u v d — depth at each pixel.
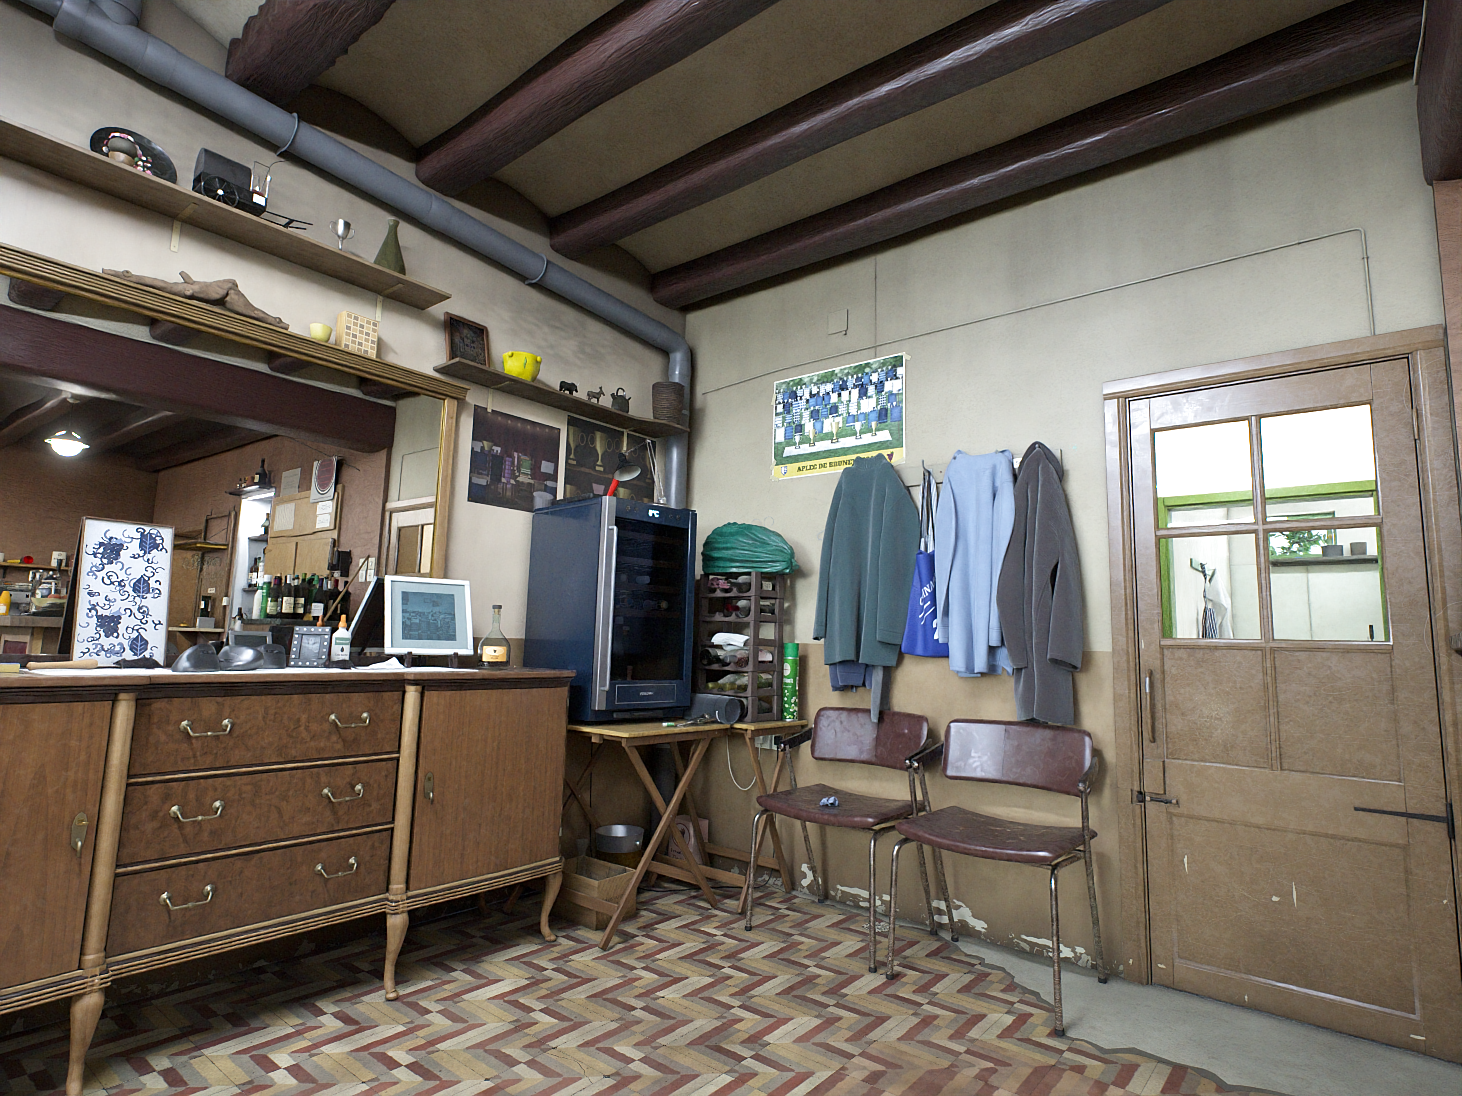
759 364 3.873
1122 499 2.735
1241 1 2.318
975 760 2.829
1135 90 2.628
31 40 2.171
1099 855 2.663
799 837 3.408
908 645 3.091
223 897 1.989
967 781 2.977
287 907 2.102
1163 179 2.794
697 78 2.714
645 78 2.455
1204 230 2.691
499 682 2.595
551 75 2.518
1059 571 2.696
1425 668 2.202
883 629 3.074
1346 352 2.389
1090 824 2.692
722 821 3.679
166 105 2.413
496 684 2.591
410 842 2.578
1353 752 2.287
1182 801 2.530
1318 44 2.302
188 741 1.951
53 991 1.690
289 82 2.509
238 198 2.421
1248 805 2.419
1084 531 2.819
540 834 2.695
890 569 3.107
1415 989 2.141
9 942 1.647
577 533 3.096
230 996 2.259
